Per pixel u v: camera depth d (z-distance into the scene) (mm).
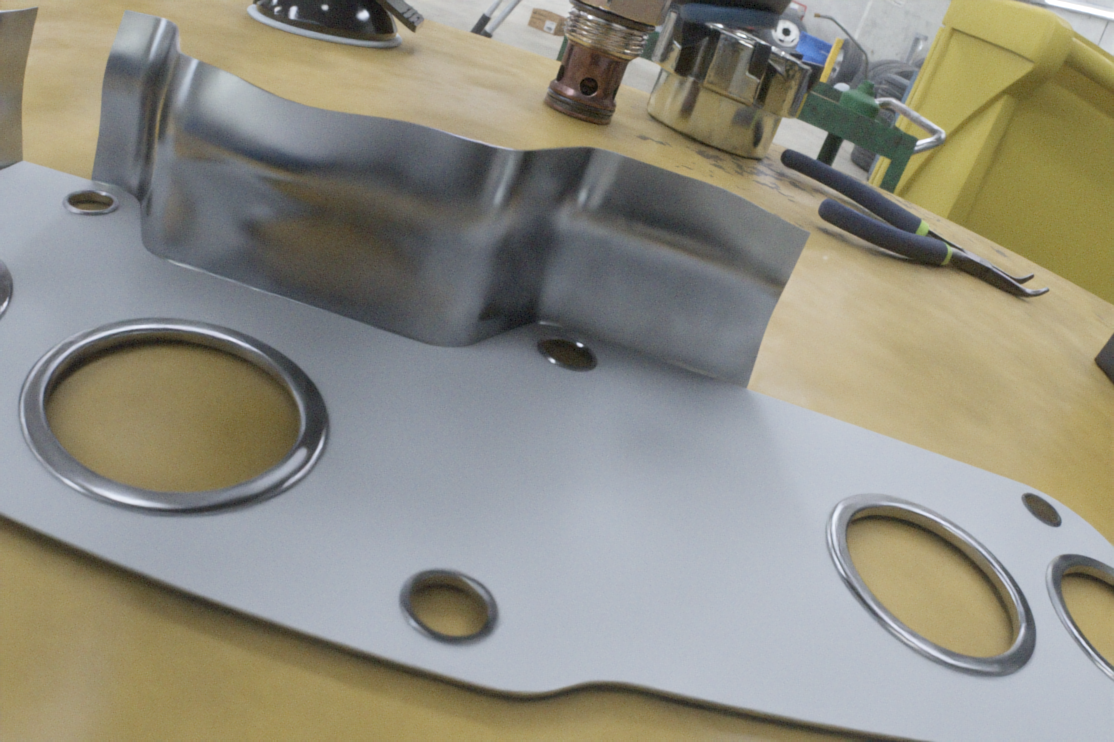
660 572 106
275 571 85
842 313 226
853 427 160
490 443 118
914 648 107
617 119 342
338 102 240
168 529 84
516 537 103
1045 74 1624
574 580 100
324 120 121
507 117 285
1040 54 1590
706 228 146
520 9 8402
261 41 279
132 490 86
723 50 332
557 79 320
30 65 194
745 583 109
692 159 324
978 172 1866
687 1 94
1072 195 1875
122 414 99
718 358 157
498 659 85
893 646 107
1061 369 270
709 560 111
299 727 72
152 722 67
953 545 140
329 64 276
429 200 125
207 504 89
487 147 123
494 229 129
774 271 148
